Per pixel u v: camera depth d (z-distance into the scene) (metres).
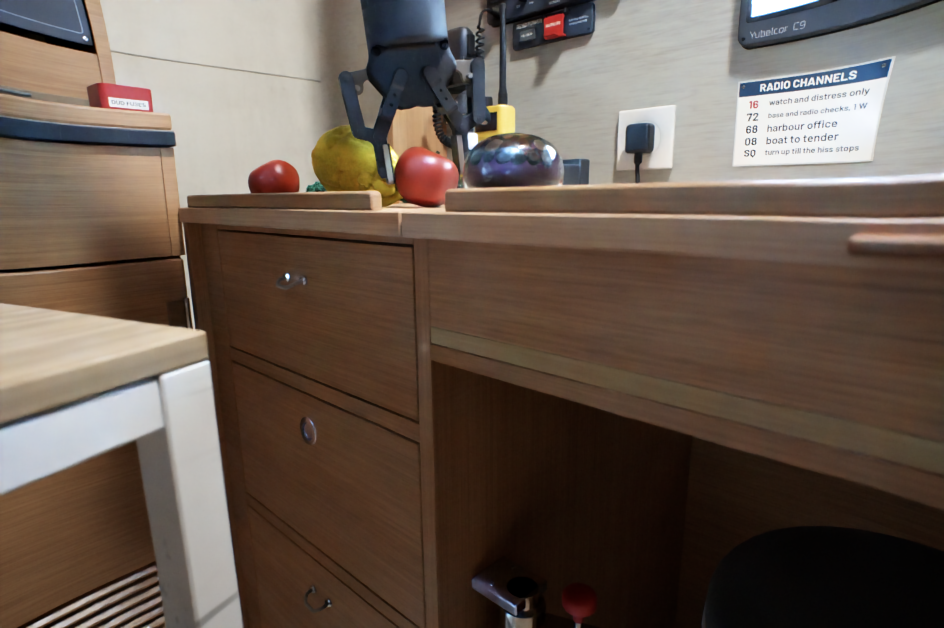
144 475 0.292
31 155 0.627
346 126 0.636
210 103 1.225
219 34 1.217
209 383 0.295
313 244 0.561
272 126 1.336
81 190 0.664
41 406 0.221
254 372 0.711
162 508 0.291
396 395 0.505
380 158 0.530
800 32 0.622
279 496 0.720
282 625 0.791
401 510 0.529
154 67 1.135
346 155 0.607
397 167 0.530
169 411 0.274
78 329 0.297
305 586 0.711
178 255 0.756
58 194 0.648
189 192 1.221
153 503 0.294
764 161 0.684
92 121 0.654
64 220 0.656
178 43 1.160
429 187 0.519
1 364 0.235
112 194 0.688
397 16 0.469
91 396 0.240
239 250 0.682
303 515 0.680
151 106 0.721
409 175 0.519
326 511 0.636
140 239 0.718
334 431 0.594
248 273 0.676
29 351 0.254
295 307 0.609
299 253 0.583
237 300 0.711
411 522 0.521
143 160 0.707
